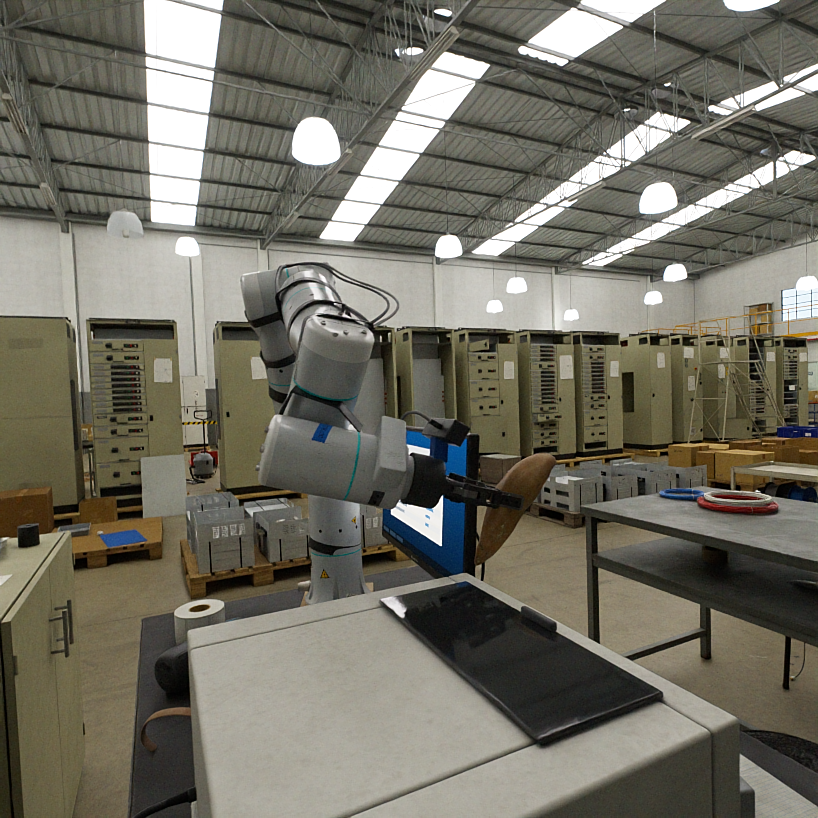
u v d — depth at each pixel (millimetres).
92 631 3195
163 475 6589
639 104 12978
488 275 22034
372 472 696
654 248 22947
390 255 20109
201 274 17104
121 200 15091
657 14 9274
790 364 12391
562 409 9455
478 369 8671
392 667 467
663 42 10367
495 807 304
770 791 645
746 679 2413
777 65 11182
